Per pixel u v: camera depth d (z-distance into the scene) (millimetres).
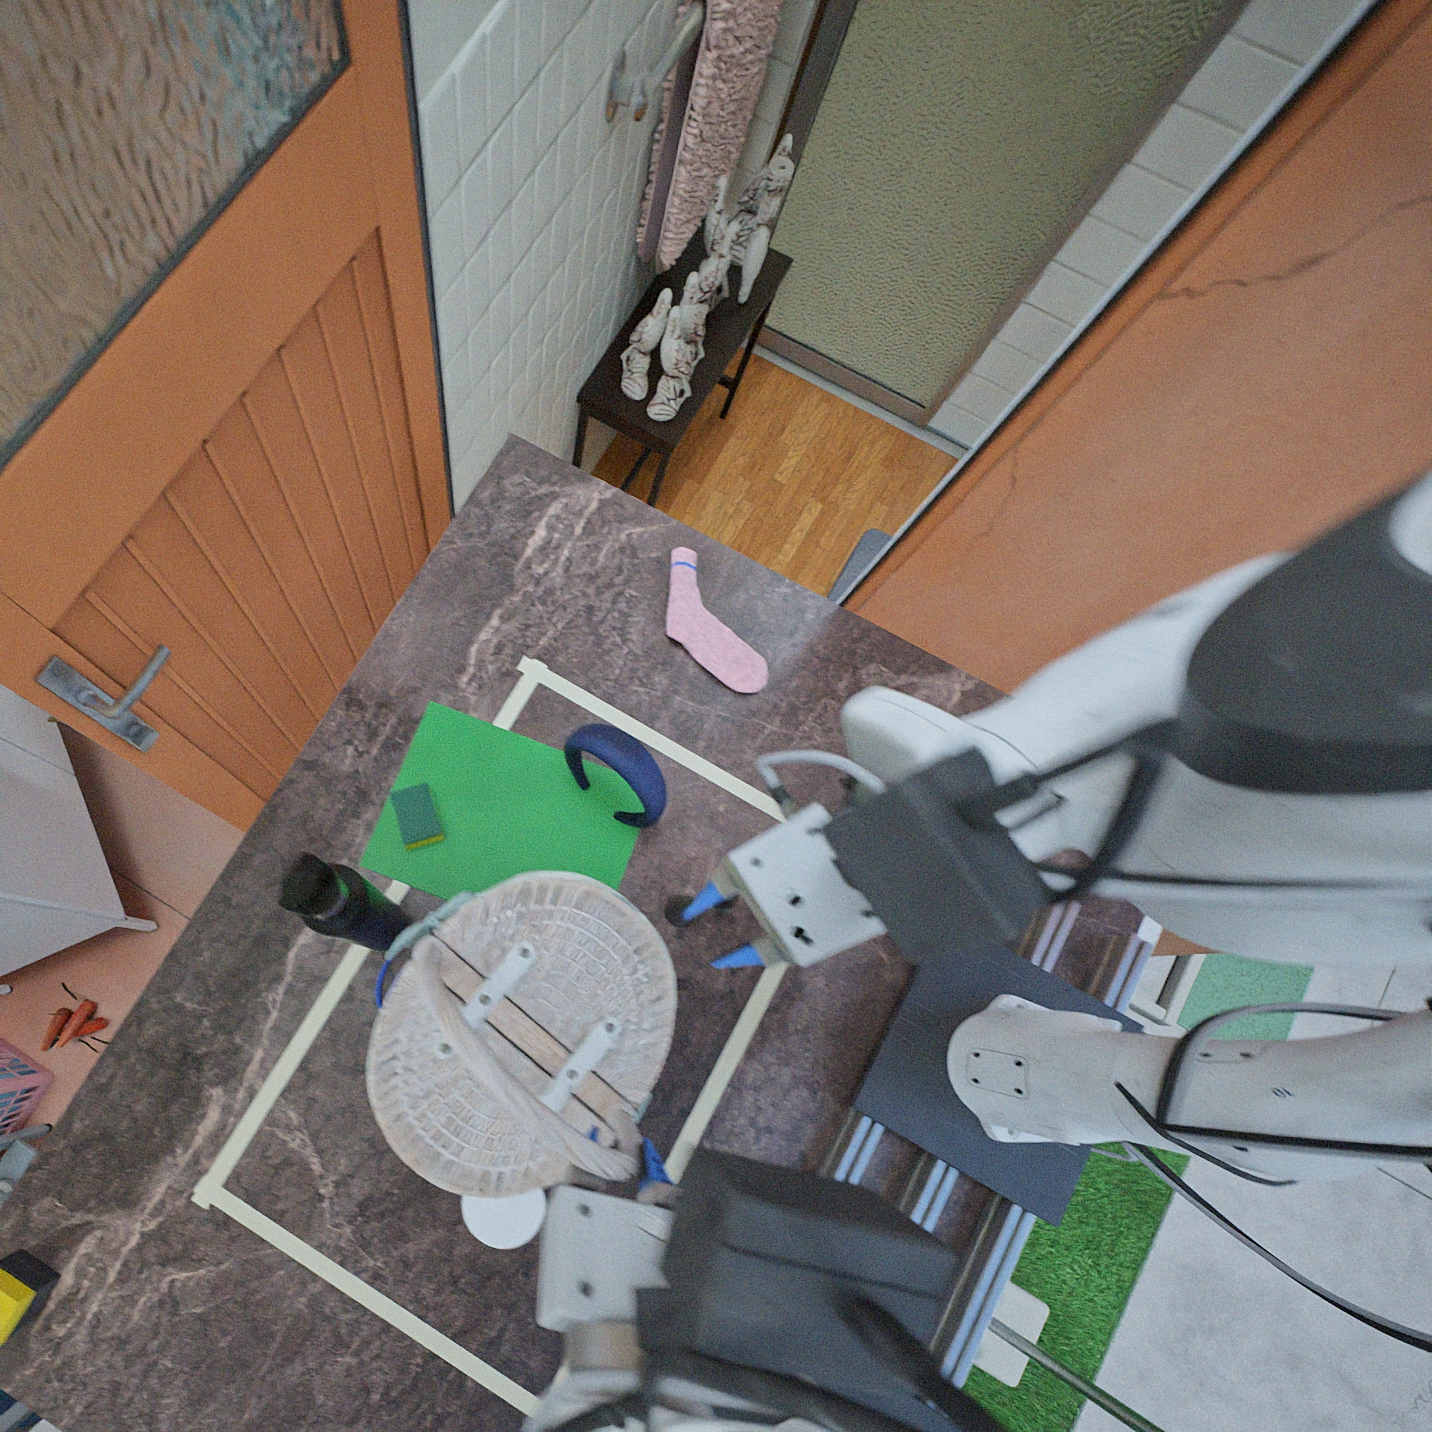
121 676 614
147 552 562
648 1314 185
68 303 408
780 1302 120
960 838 151
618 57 803
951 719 198
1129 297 411
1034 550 575
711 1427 158
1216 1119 366
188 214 440
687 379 1254
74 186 378
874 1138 567
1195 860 172
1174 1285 1361
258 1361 569
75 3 336
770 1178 137
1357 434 408
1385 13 295
